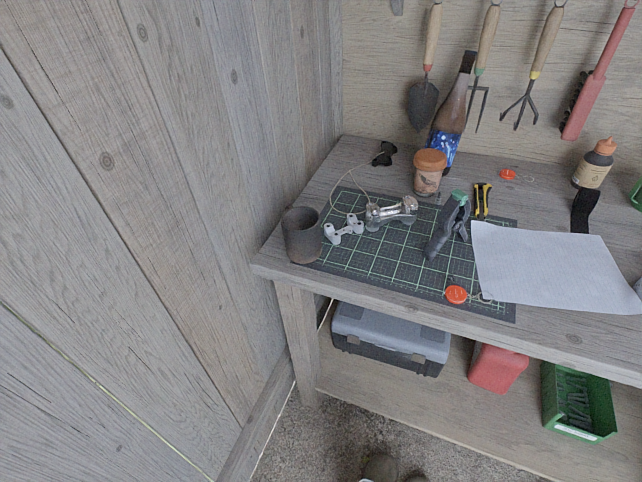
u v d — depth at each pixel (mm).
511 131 960
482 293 670
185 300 651
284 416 1375
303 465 1253
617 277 688
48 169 378
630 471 1010
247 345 946
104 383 518
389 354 1215
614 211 827
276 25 720
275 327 1107
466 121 925
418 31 883
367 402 1182
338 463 1252
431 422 1128
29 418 423
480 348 1118
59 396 454
